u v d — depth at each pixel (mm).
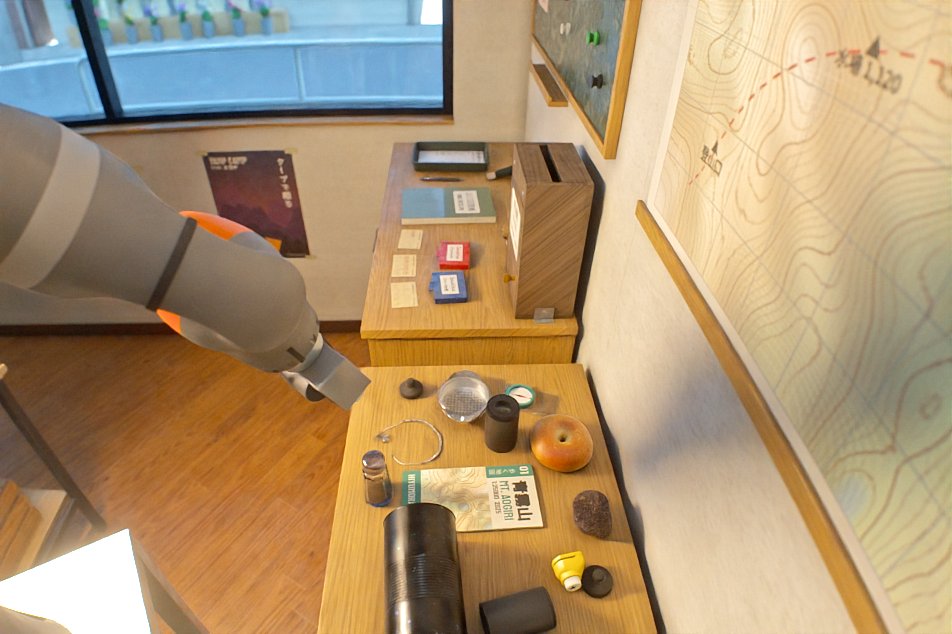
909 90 296
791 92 418
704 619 582
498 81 1803
